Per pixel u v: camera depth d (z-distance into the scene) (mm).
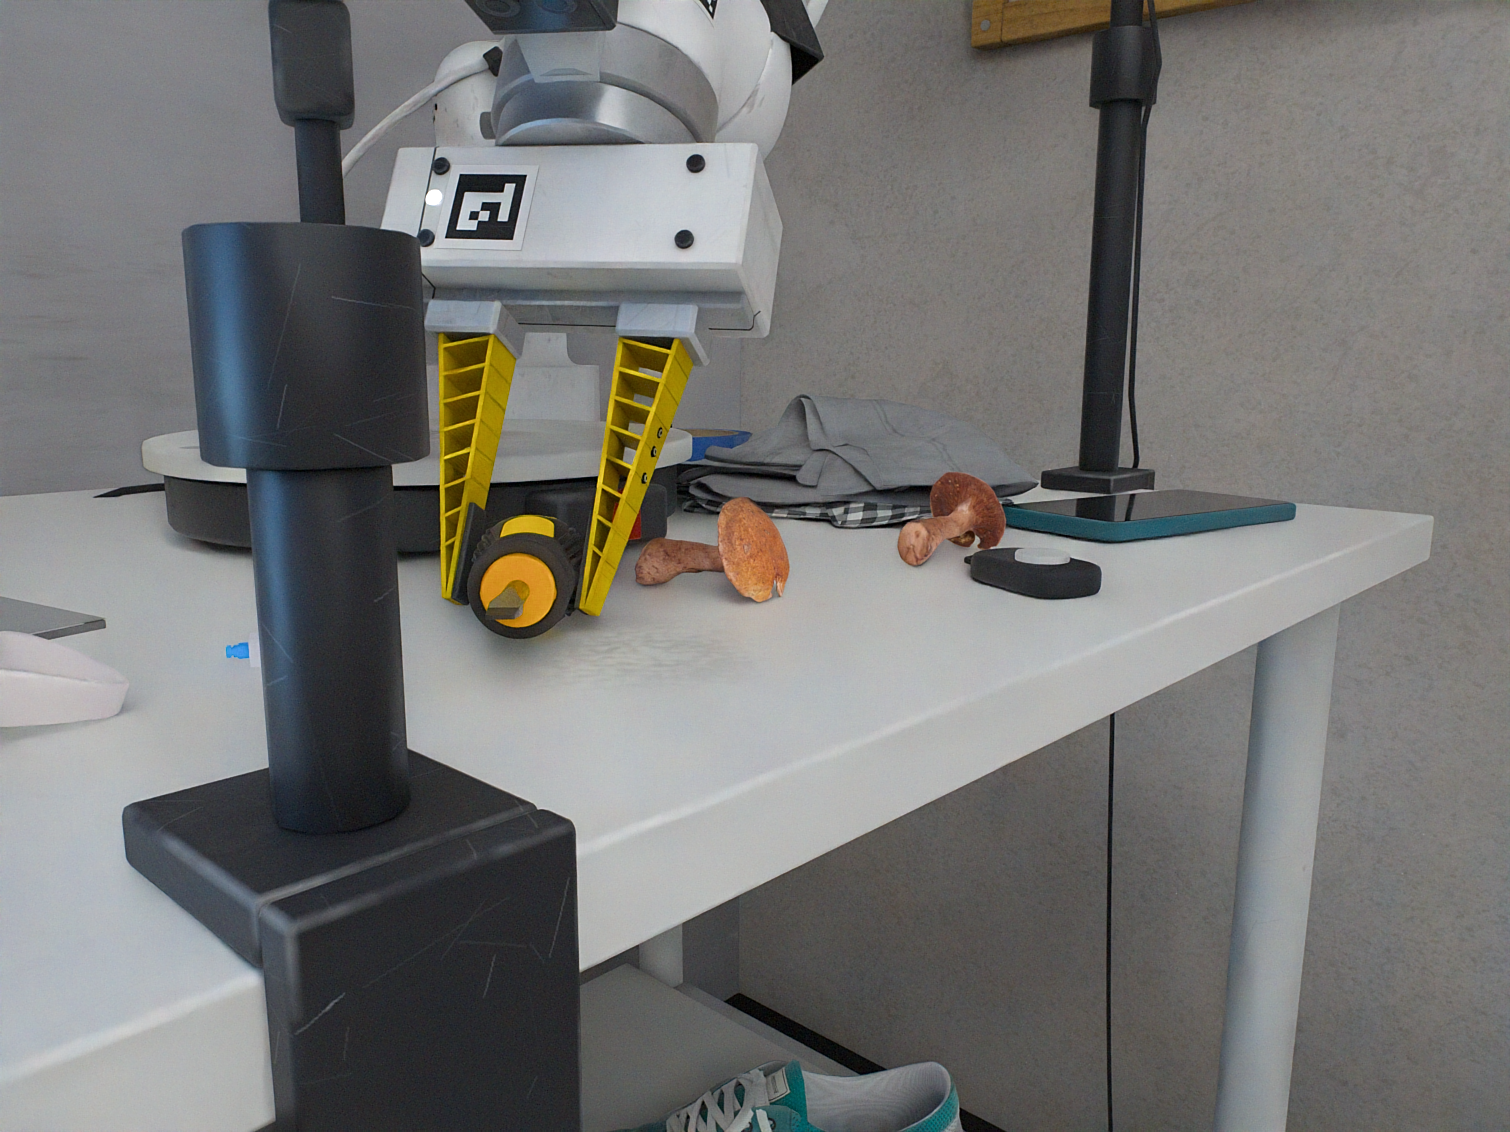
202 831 184
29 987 161
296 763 181
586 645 348
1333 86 766
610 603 405
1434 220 738
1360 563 542
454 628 368
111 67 719
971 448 622
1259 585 447
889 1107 766
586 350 1019
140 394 756
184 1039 158
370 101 844
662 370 384
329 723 180
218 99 767
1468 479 744
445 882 172
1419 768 787
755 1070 734
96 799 228
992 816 1031
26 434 712
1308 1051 865
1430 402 753
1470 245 726
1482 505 741
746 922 1271
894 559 493
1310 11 770
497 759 251
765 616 387
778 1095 710
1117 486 714
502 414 391
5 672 253
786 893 1222
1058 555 424
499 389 388
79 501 660
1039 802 995
